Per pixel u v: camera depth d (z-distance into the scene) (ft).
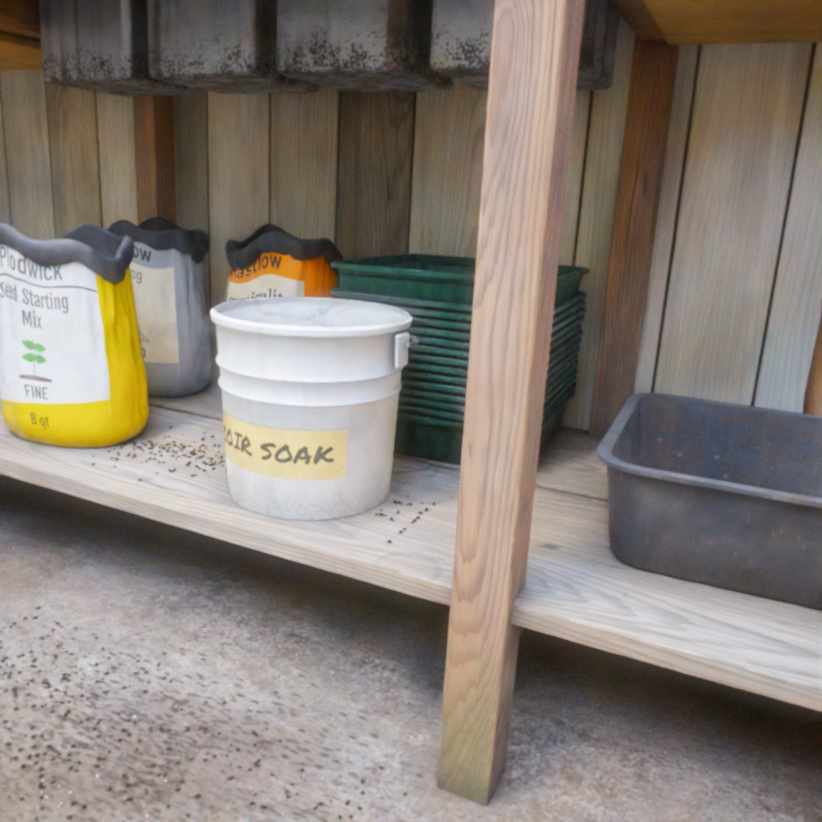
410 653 2.897
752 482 2.868
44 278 2.830
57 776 2.187
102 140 4.822
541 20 1.615
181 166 4.595
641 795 2.240
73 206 5.064
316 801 2.158
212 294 4.714
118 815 2.065
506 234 1.758
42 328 2.886
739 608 2.061
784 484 2.824
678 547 2.164
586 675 2.814
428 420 3.019
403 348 2.462
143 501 2.571
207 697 2.576
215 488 2.702
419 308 2.947
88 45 3.312
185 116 4.498
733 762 2.393
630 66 3.380
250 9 2.934
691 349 3.546
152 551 3.591
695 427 2.930
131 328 3.063
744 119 3.231
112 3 3.204
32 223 5.273
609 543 2.426
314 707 2.560
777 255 3.302
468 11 2.563
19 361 2.935
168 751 2.315
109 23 3.235
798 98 3.126
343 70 2.821
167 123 4.339
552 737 2.473
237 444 2.487
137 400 3.108
